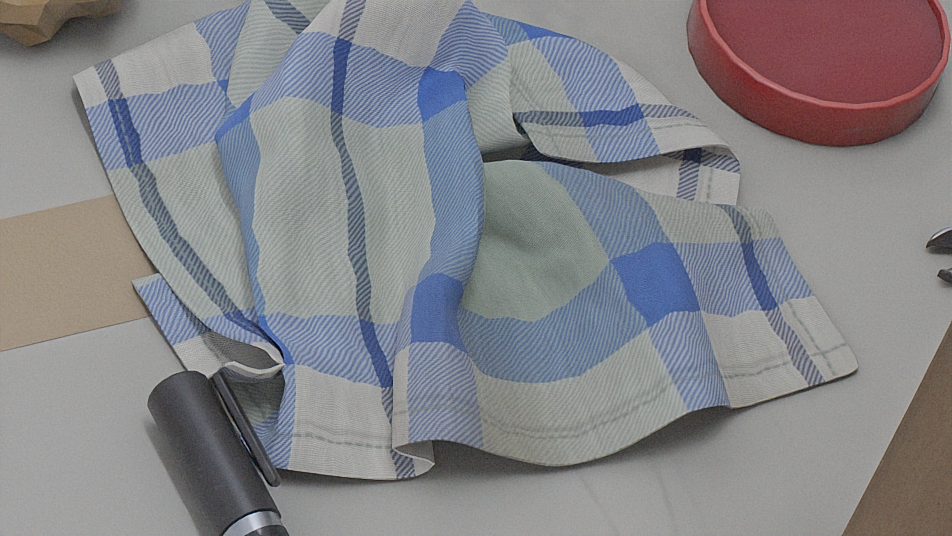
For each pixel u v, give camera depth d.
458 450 0.575
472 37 0.631
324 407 0.569
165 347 0.595
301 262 0.594
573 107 0.633
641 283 0.585
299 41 0.614
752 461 0.573
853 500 0.566
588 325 0.592
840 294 0.608
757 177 0.635
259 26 0.641
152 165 0.633
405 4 0.623
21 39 0.662
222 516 0.546
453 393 0.564
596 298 0.591
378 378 0.584
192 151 0.635
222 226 0.617
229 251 0.610
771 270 0.610
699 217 0.607
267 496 0.549
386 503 0.565
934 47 0.651
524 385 0.585
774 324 0.599
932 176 0.636
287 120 0.603
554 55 0.645
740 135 0.645
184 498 0.566
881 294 0.609
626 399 0.576
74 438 0.577
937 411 0.428
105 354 0.594
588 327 0.592
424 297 0.579
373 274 0.601
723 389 0.578
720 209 0.614
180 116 0.642
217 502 0.548
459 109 0.616
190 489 0.558
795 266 0.612
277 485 0.553
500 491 0.567
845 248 0.619
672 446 0.576
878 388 0.588
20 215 0.623
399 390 0.569
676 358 0.574
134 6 0.675
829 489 0.568
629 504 0.565
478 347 0.587
